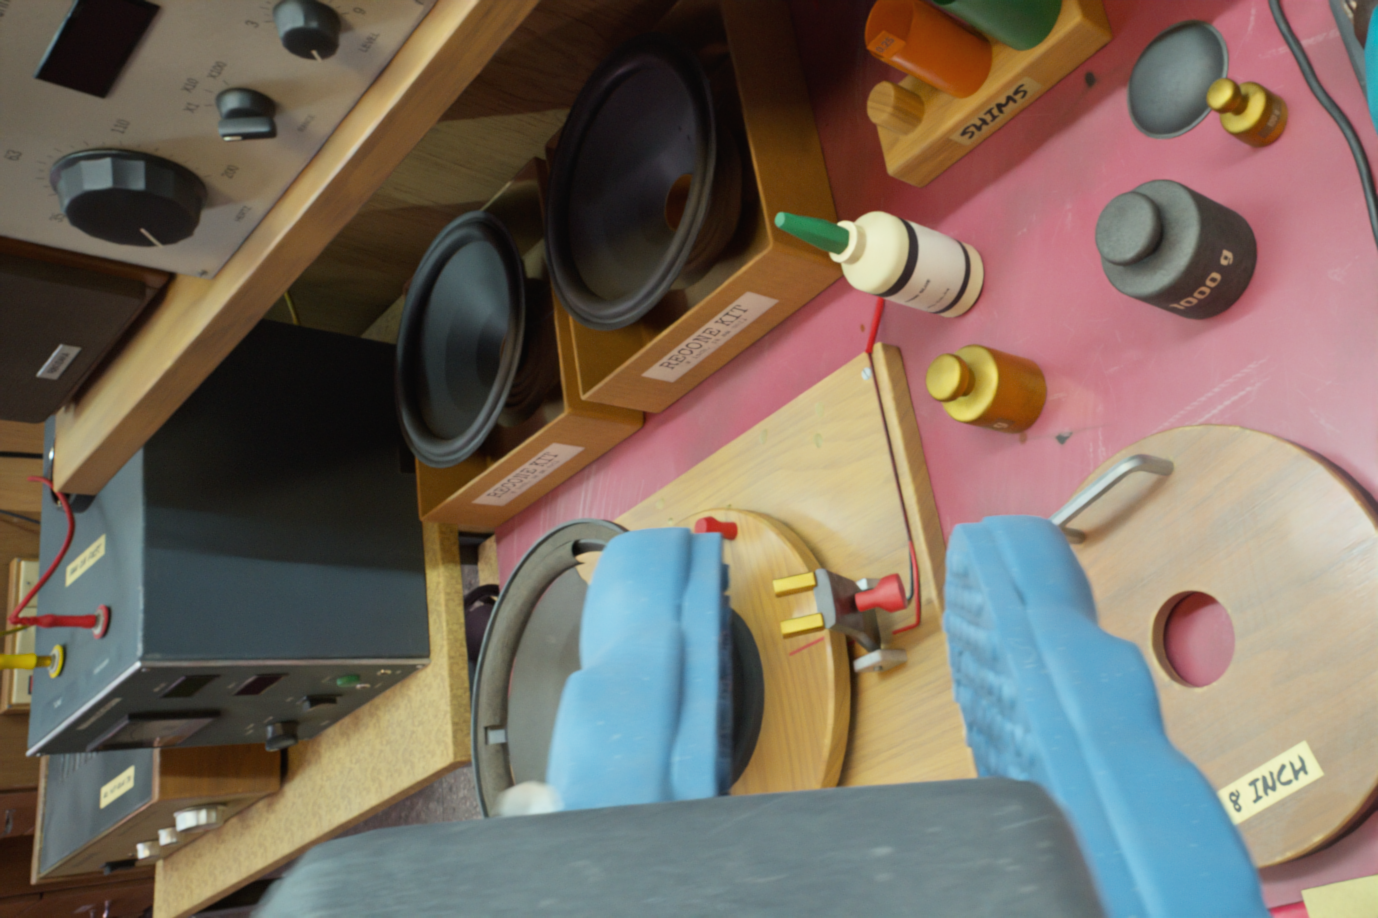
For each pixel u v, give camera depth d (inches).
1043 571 5.38
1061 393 26.71
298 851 47.50
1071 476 26.25
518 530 41.35
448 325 40.94
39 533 97.25
